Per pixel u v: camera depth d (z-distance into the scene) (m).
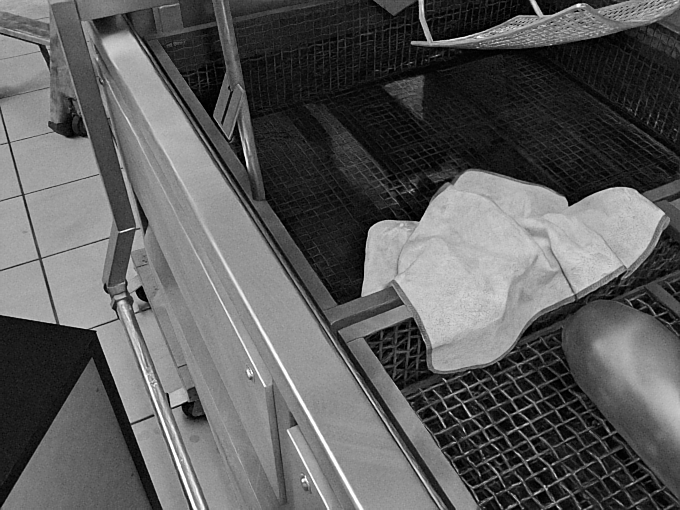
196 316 0.655
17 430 0.405
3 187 2.007
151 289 1.515
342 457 0.352
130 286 1.614
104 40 0.702
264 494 0.665
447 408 0.467
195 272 0.562
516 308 0.483
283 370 0.395
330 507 0.377
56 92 2.092
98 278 1.727
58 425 0.432
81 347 0.451
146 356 0.875
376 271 0.547
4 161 2.103
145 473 0.576
